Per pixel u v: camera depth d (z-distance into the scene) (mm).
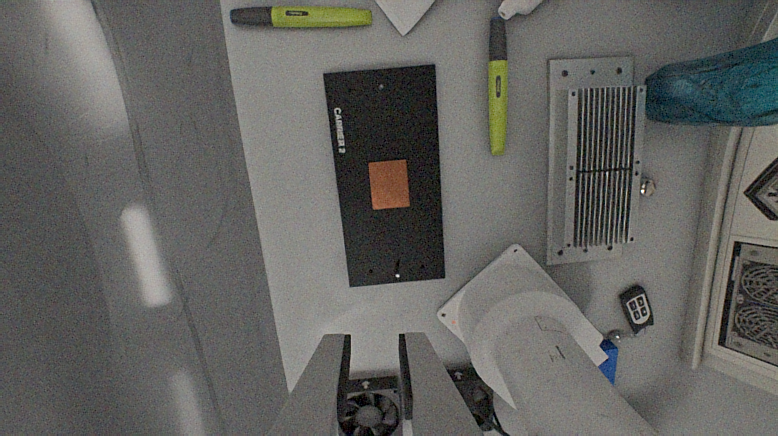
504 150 444
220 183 1235
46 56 1119
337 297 484
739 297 469
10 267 1279
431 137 426
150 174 1217
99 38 1108
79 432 1459
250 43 403
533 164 449
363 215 447
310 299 483
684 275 497
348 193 439
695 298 493
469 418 96
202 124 1185
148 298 1329
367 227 451
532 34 412
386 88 411
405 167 430
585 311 504
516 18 407
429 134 425
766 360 470
